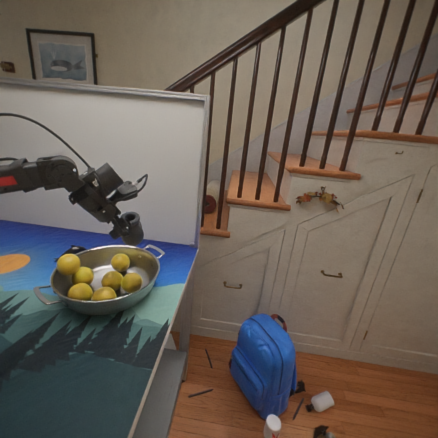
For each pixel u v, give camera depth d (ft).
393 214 4.083
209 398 4.164
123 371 1.716
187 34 6.460
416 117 4.019
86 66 6.980
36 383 1.586
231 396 4.229
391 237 4.215
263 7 6.089
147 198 3.480
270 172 6.626
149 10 6.380
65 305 2.054
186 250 3.488
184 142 3.165
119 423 1.419
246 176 6.495
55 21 6.709
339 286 4.669
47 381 1.604
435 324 4.705
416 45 5.933
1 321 2.023
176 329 5.423
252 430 3.778
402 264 4.353
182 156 3.228
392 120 4.654
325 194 3.956
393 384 4.728
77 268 2.384
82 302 2.004
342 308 4.820
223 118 7.042
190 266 3.096
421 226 4.125
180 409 3.959
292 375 3.816
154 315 2.246
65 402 1.497
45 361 1.732
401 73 6.162
